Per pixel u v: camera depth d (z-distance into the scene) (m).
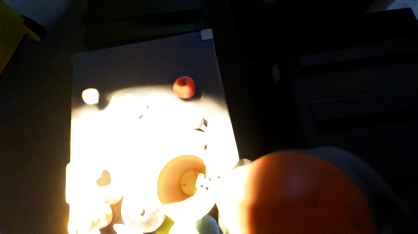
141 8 0.949
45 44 1.560
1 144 1.351
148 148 0.674
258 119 1.253
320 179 0.170
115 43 0.938
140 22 0.941
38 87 1.458
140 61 0.768
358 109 0.692
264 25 0.963
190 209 0.534
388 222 0.197
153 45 0.785
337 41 0.775
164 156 0.664
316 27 0.797
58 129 1.362
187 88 0.662
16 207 1.234
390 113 0.689
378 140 0.666
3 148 1.342
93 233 0.609
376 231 0.178
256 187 0.181
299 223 0.146
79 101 0.733
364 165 0.213
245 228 0.174
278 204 0.156
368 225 0.166
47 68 1.499
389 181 0.630
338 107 0.697
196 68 0.749
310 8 0.916
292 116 0.748
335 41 0.776
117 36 0.925
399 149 0.655
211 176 0.559
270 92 0.958
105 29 0.939
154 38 0.933
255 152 1.259
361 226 0.158
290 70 0.751
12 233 1.194
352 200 0.167
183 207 0.542
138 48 0.785
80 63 0.778
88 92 0.658
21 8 1.672
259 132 1.293
